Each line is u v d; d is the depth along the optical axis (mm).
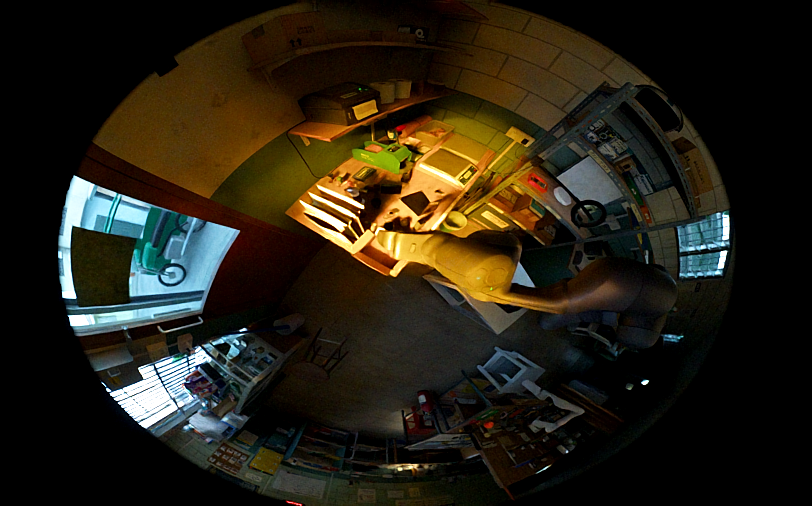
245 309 831
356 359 1334
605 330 1017
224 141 191
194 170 177
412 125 708
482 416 571
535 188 667
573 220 524
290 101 222
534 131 489
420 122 723
